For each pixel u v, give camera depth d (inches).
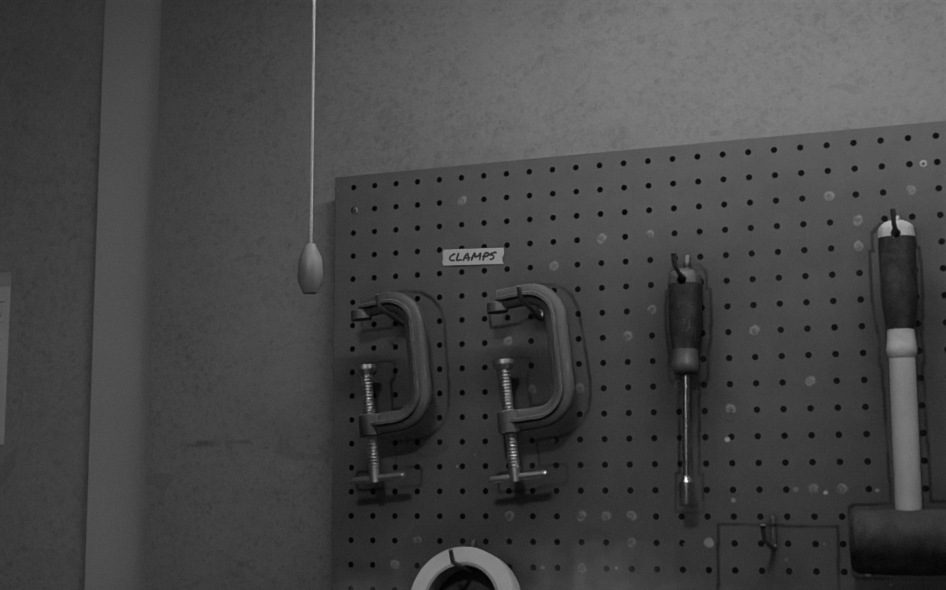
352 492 58.32
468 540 56.19
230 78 64.44
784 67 55.08
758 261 53.42
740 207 53.95
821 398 51.89
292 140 62.80
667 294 54.55
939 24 53.11
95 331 66.21
